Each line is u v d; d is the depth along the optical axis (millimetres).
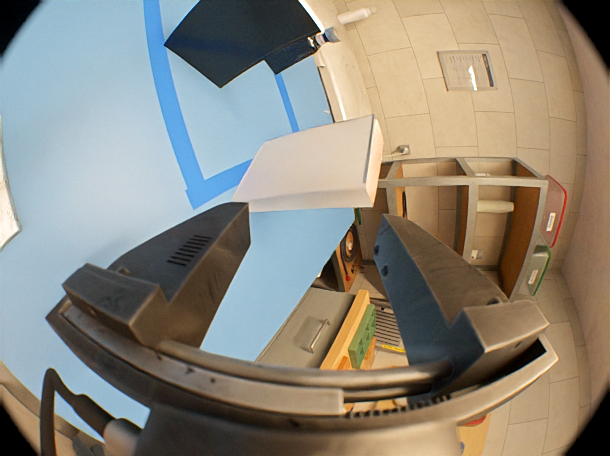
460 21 509
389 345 1057
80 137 133
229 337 336
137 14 127
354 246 1602
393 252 84
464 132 916
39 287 91
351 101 782
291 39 200
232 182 346
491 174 931
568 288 583
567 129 391
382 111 1131
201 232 74
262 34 194
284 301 469
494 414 407
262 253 411
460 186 1087
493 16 341
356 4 748
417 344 52
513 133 710
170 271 52
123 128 182
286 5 148
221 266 75
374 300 1325
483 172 960
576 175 454
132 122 191
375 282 1614
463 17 478
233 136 340
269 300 427
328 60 616
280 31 188
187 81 247
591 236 363
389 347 1006
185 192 274
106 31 101
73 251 139
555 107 397
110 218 182
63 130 109
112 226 185
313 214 569
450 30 589
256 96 377
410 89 960
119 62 145
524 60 394
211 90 288
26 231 80
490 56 542
